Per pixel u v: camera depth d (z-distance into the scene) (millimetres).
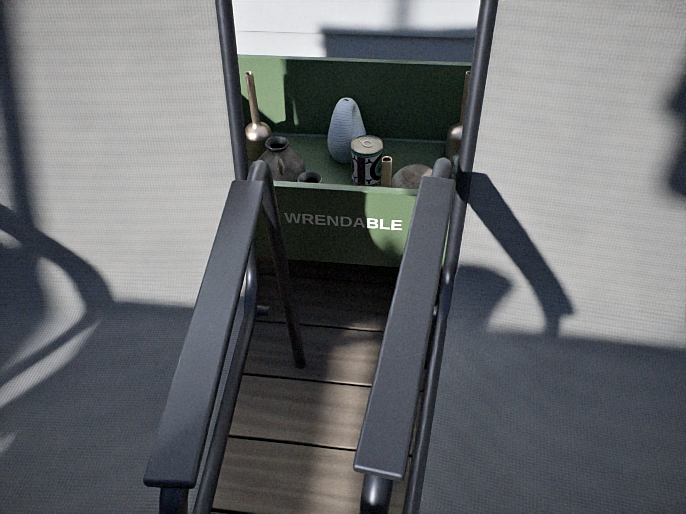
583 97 769
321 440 1230
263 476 1180
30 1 771
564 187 835
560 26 733
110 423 810
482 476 735
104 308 970
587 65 749
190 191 897
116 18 774
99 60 805
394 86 1494
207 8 759
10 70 820
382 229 1202
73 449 782
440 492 715
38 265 985
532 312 920
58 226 947
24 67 817
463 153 835
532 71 767
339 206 1170
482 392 828
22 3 773
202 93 817
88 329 945
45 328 947
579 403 820
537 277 916
